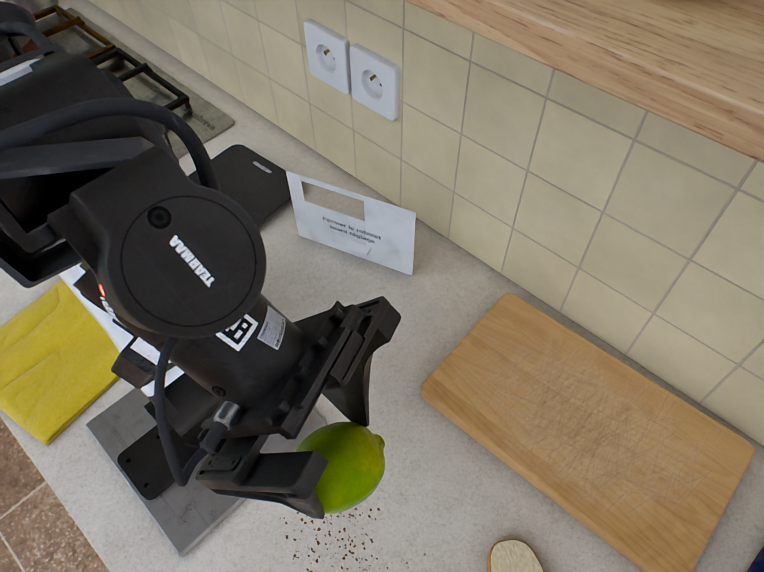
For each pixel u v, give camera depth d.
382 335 0.316
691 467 0.649
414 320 0.798
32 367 0.757
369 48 0.743
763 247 0.530
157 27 1.154
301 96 0.930
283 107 0.993
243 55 0.982
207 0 0.955
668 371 0.719
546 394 0.704
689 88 0.299
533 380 0.716
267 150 1.013
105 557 0.630
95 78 0.256
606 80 0.328
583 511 0.624
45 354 0.770
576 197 0.650
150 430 0.692
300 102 0.944
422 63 0.692
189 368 0.288
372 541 0.632
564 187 0.653
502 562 0.598
